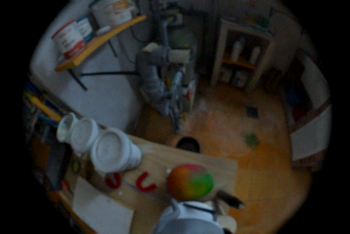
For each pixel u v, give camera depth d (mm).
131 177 289
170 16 684
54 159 293
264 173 791
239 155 941
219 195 215
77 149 220
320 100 422
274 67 1146
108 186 271
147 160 315
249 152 938
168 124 1207
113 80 766
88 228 520
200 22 1042
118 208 221
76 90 470
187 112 1263
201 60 1556
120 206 225
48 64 245
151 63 284
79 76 462
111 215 204
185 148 1041
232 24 663
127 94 983
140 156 315
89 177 269
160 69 896
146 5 777
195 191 195
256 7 598
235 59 1016
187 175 213
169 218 63
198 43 1319
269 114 1126
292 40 655
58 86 344
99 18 314
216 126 1135
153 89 394
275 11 501
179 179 210
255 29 634
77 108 500
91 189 248
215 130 1113
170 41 886
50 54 234
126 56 820
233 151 972
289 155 805
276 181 705
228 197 169
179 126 1099
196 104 1309
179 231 50
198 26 1098
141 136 1158
